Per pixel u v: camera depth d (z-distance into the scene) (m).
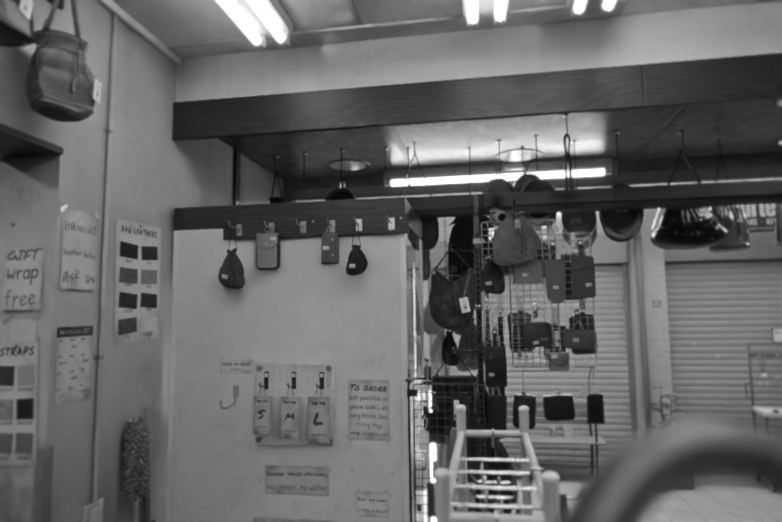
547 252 2.364
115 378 1.857
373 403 1.992
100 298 1.789
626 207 2.423
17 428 1.573
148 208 2.068
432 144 2.757
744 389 6.520
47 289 1.606
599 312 6.876
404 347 1.996
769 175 3.070
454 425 1.899
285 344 2.071
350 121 2.117
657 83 1.942
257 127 2.179
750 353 6.555
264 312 2.097
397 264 2.031
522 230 2.189
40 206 1.638
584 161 3.051
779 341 6.219
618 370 6.772
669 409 6.455
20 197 1.652
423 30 2.089
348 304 2.046
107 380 1.817
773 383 6.475
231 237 2.131
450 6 1.928
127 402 1.914
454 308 2.252
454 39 2.102
